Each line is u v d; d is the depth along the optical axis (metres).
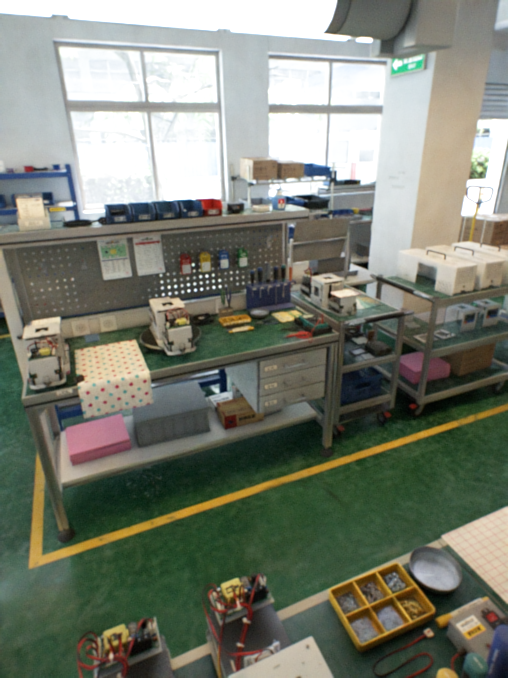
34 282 2.149
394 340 3.751
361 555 1.952
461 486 2.331
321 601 0.942
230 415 2.417
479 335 2.887
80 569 1.916
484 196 7.660
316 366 2.312
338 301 2.530
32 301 2.178
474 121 3.180
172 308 2.067
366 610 0.908
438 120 3.055
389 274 3.665
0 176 4.203
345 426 2.845
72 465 2.186
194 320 2.438
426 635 0.869
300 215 2.326
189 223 2.104
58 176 4.395
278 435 2.771
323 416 2.580
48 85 4.447
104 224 1.982
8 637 1.657
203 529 2.102
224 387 3.142
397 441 2.691
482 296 2.678
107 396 1.861
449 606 0.927
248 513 2.187
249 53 5.087
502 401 3.083
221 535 2.067
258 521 2.140
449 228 3.468
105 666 0.694
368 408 2.793
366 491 2.310
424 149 3.098
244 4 0.170
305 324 2.335
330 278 2.674
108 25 4.461
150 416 2.274
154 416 2.273
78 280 2.228
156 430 2.306
